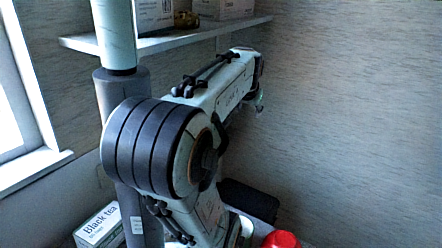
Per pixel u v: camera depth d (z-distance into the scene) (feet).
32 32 1.721
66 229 2.416
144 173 0.542
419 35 2.860
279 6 3.468
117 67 0.777
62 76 1.976
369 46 3.137
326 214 4.448
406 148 3.390
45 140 2.181
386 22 2.960
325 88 3.600
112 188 2.771
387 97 3.262
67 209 2.359
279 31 3.601
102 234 2.157
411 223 3.763
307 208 4.600
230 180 4.607
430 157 3.292
